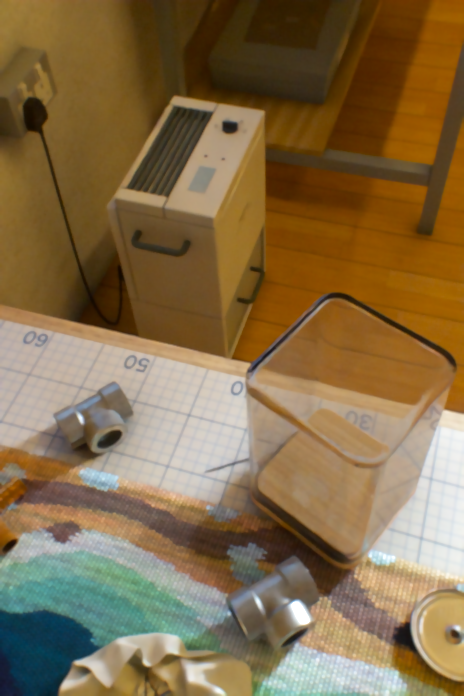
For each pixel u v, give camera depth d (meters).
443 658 0.485
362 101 2.292
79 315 1.808
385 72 2.375
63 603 0.517
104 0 1.595
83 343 0.657
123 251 1.456
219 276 1.426
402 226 1.960
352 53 2.067
